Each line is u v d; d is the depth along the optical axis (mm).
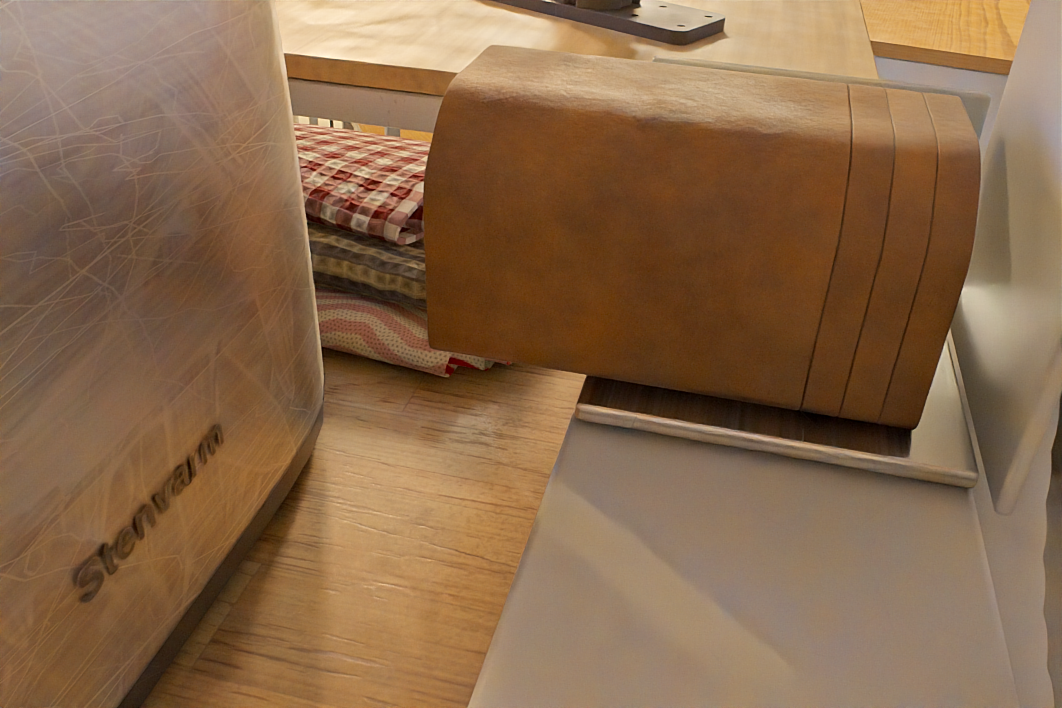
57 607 207
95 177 199
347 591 291
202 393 252
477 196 291
